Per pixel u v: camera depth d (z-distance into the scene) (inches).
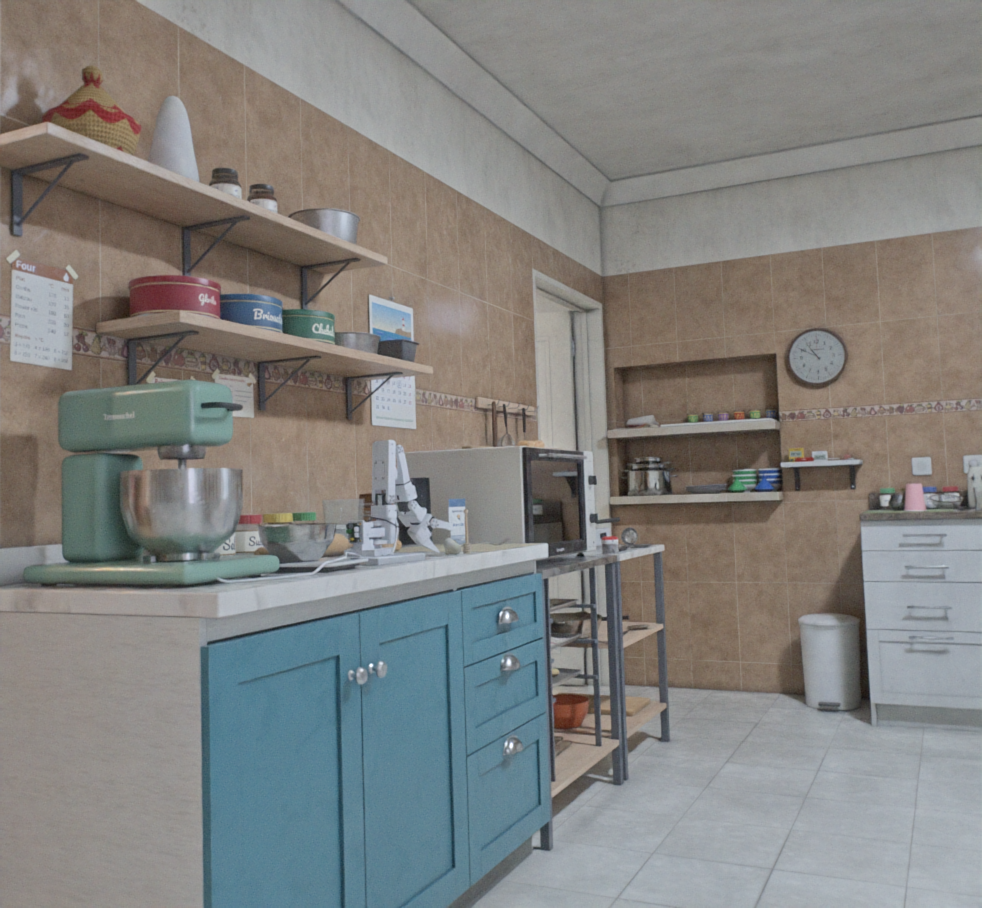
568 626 142.57
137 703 63.12
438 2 129.95
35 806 66.72
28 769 67.18
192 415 68.74
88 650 65.22
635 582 203.72
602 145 185.22
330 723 72.59
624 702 136.78
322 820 71.02
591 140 182.42
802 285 191.65
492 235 158.90
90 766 64.67
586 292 199.65
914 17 138.24
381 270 126.57
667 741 155.85
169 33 93.49
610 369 208.18
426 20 133.71
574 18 135.47
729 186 198.78
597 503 205.65
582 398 208.16
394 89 132.38
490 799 96.03
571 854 108.63
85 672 65.25
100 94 77.63
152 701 62.58
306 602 71.41
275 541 77.05
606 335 208.91
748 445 201.41
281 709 67.48
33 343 77.43
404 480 88.39
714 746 152.44
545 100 163.28
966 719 157.10
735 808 122.48
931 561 158.40
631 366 207.01
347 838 73.19
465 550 94.99
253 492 100.86
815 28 140.63
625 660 203.92
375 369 111.53
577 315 209.49
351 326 119.38
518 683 103.62
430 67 141.05
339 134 119.40
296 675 69.21
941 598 157.52
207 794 60.40
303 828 68.96
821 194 190.84
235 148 101.39
